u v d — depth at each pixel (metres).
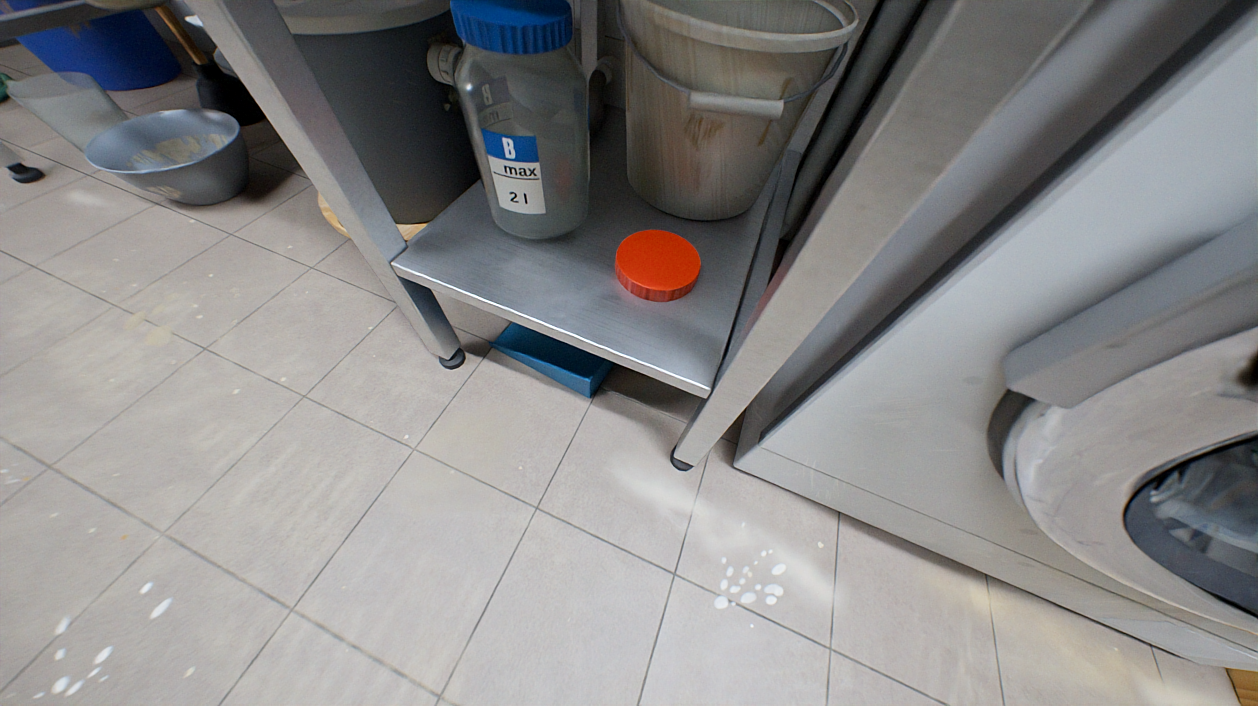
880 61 0.522
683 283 0.399
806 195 0.702
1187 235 0.156
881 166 0.156
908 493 0.404
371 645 0.411
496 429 0.558
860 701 0.420
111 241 0.694
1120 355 0.174
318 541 0.460
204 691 0.380
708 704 0.408
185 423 0.524
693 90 0.356
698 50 0.328
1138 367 0.175
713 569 0.480
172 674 0.385
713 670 0.424
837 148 0.631
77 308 0.610
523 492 0.512
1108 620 0.455
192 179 0.696
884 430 0.336
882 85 0.523
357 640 0.412
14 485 0.465
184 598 0.419
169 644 0.397
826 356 0.348
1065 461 0.221
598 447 0.556
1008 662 0.452
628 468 0.543
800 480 0.489
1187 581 0.268
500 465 0.530
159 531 0.452
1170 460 0.189
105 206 0.741
